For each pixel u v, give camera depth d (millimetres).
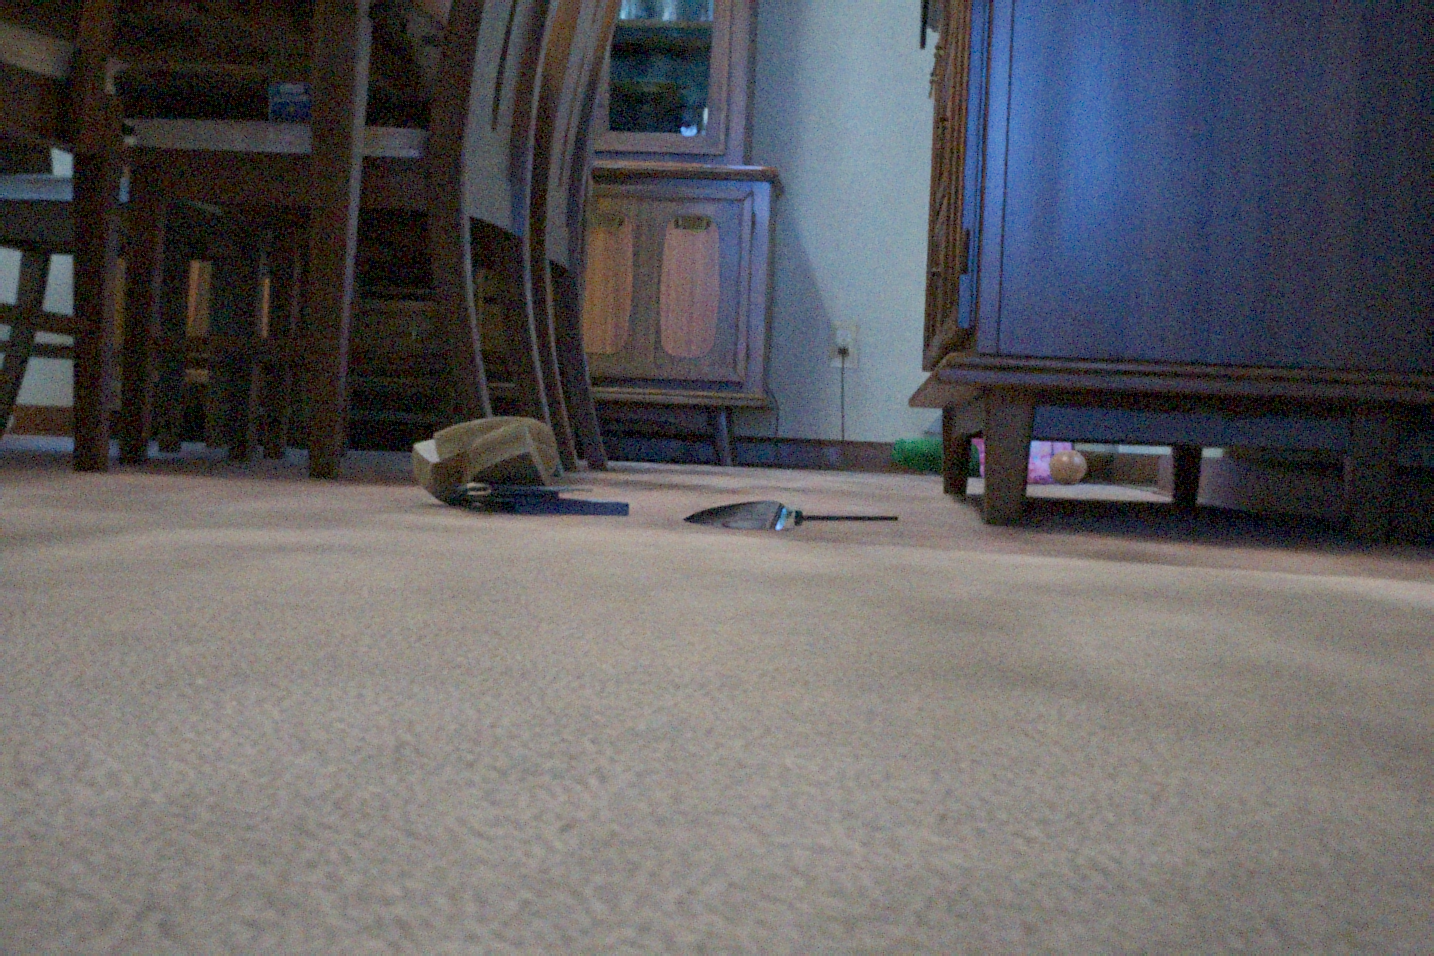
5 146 4511
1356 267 2210
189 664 729
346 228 2969
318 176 2969
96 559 1210
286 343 3326
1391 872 452
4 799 466
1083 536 2130
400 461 4438
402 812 471
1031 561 1621
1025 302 2230
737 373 5561
